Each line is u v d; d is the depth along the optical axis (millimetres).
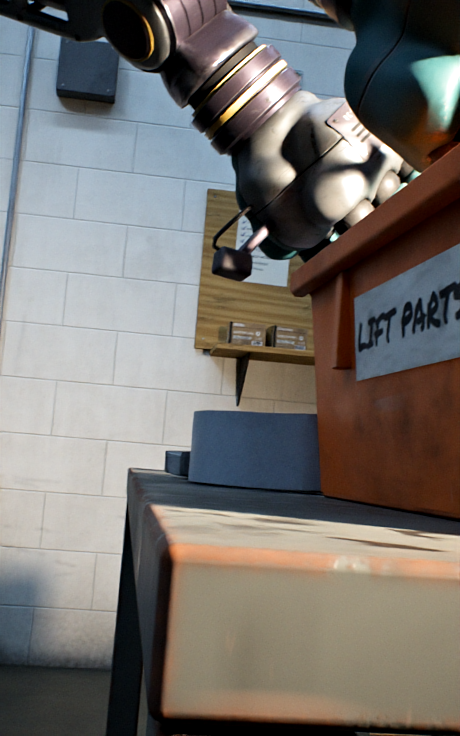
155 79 3215
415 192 315
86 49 3123
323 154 588
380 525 240
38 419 3033
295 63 3289
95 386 3069
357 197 582
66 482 3022
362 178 583
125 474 3050
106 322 3098
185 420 3096
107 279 3115
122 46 618
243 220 3184
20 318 3063
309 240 627
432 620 145
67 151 3146
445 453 308
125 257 3131
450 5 369
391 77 396
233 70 602
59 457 3028
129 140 3179
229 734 141
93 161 3154
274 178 606
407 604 145
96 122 3171
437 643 144
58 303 3084
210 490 421
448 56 382
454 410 301
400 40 402
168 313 3129
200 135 3214
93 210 3135
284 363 3161
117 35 613
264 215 620
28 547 2984
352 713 142
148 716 167
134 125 3187
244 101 603
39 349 3059
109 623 2990
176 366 3112
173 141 3199
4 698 2542
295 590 142
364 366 388
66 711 2463
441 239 312
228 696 139
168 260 3149
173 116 3209
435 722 143
